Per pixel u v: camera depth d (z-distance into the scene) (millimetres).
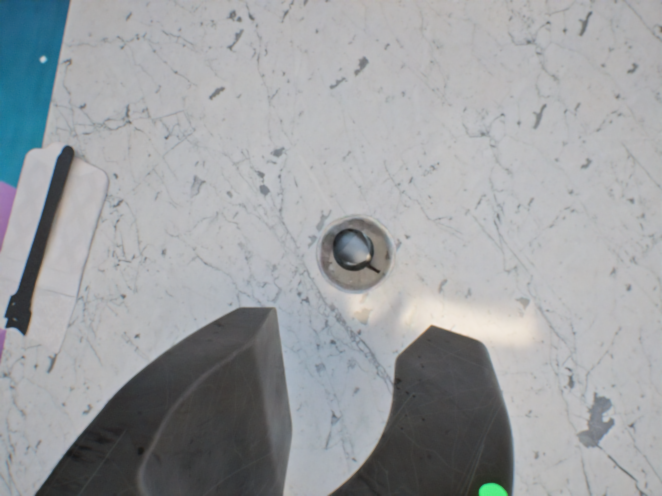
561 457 312
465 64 345
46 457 352
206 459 108
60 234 362
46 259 362
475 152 338
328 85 355
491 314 326
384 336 332
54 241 362
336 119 352
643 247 319
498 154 336
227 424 115
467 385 100
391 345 331
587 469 309
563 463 311
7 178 380
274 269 346
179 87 369
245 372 118
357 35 357
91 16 384
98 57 380
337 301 339
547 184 330
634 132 327
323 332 338
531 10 343
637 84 330
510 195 332
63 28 387
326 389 333
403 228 338
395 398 94
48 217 355
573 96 334
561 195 328
